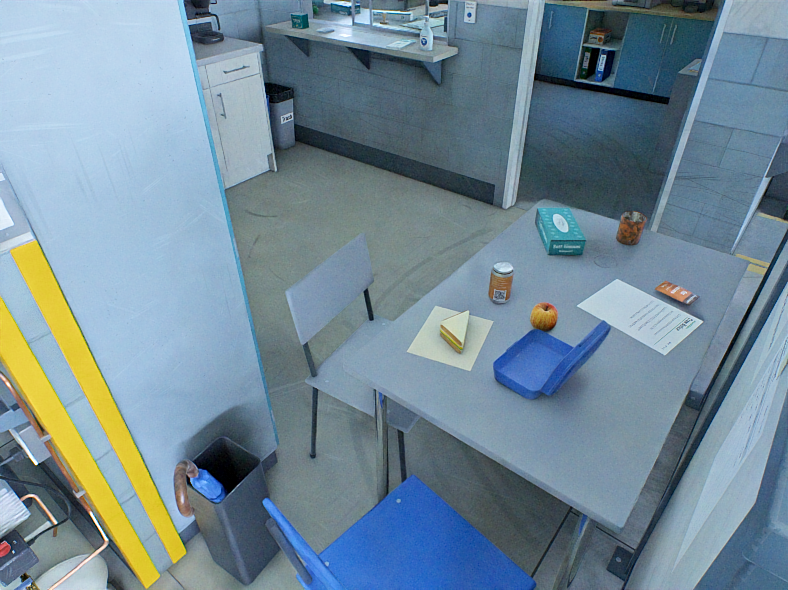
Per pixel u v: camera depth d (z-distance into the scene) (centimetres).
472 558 129.2
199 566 173.2
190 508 108.4
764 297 149.0
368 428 216.6
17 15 90.3
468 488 194.6
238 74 355.7
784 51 231.6
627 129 476.1
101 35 101.5
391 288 291.7
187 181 127.7
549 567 171.8
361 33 359.8
